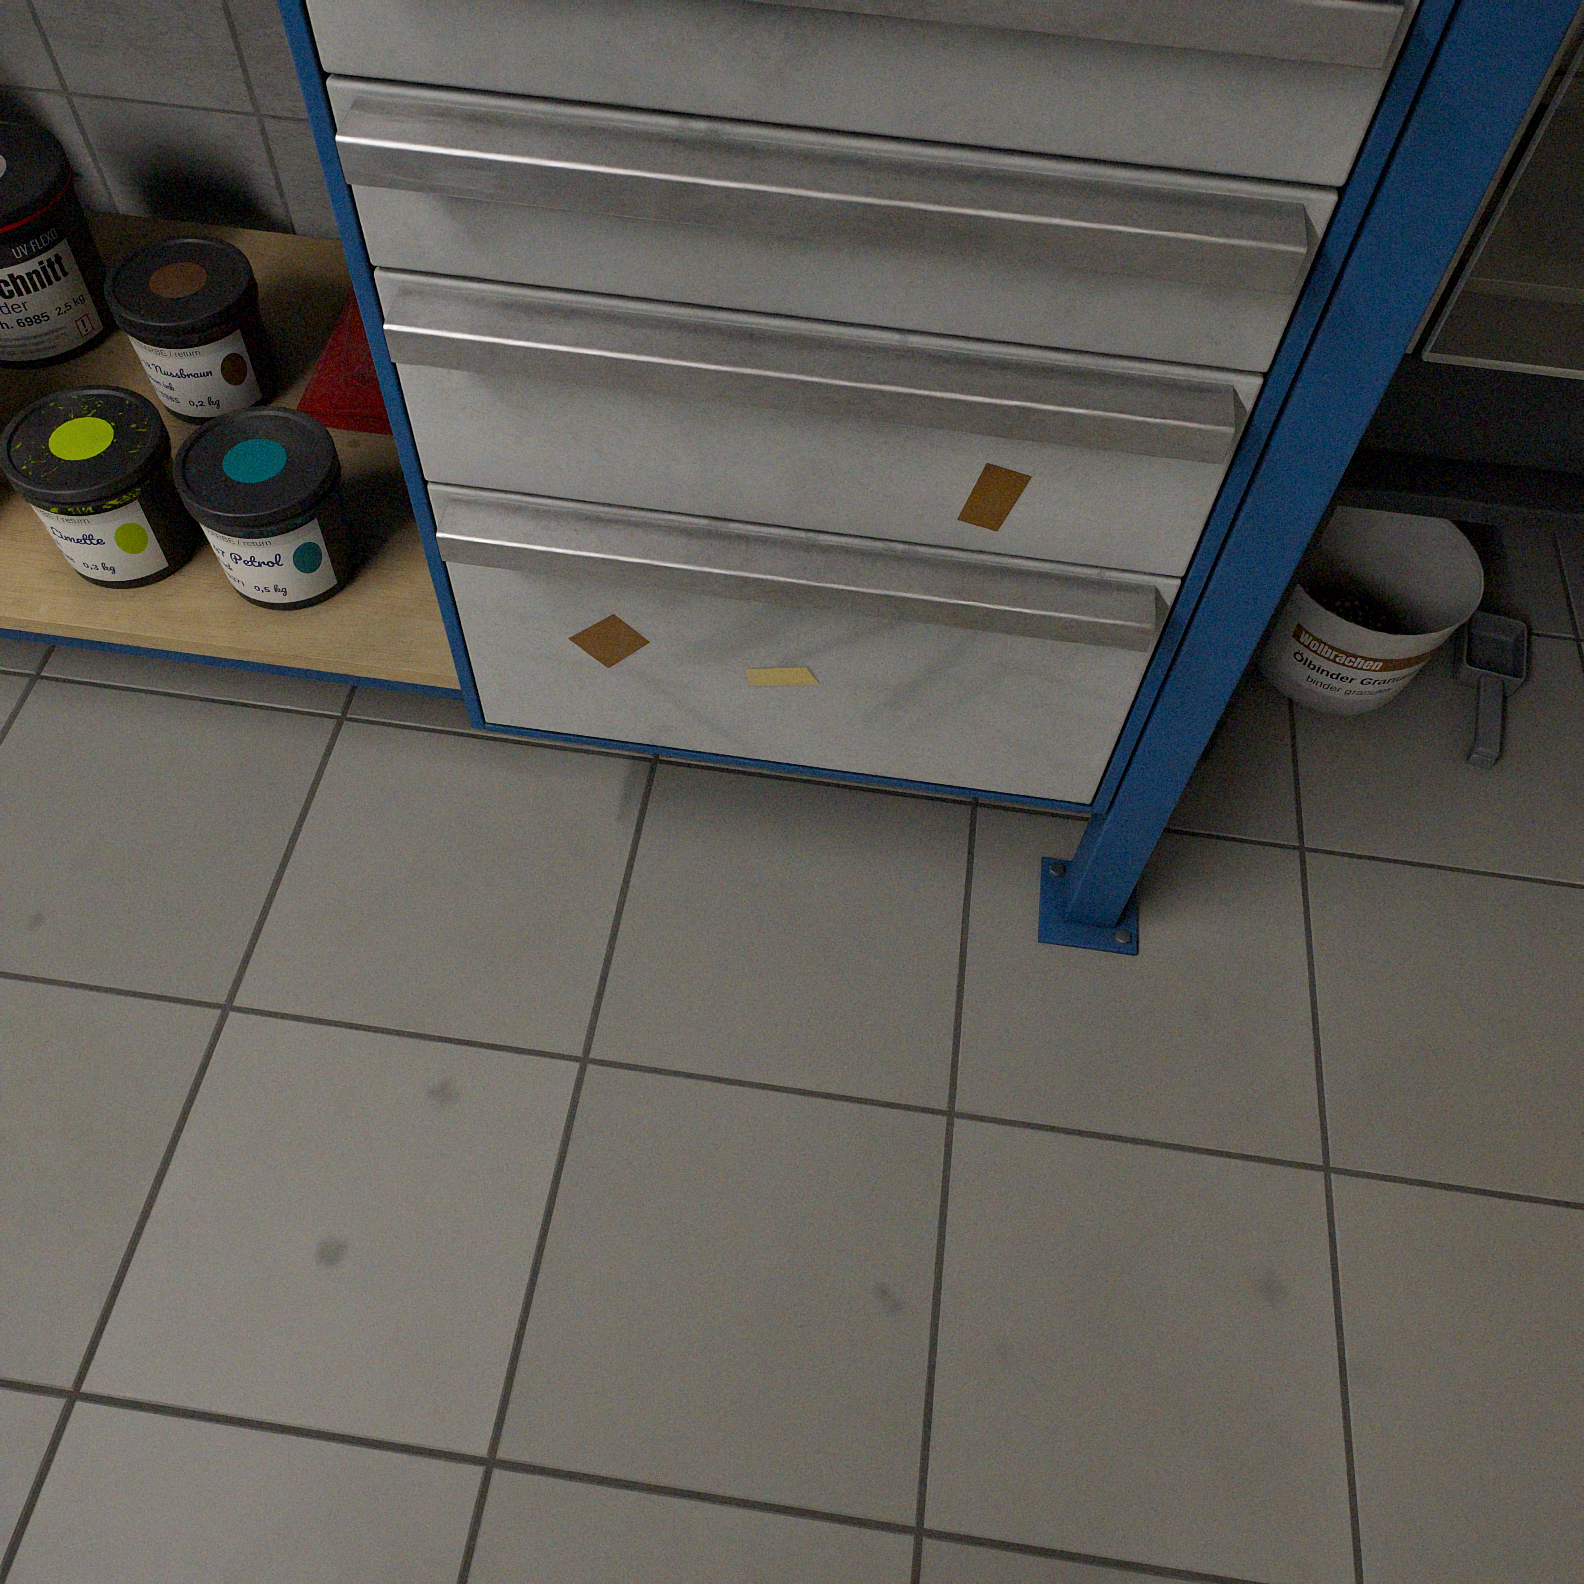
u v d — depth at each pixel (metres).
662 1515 0.939
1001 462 0.770
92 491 1.046
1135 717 0.945
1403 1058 1.142
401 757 1.273
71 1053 1.105
